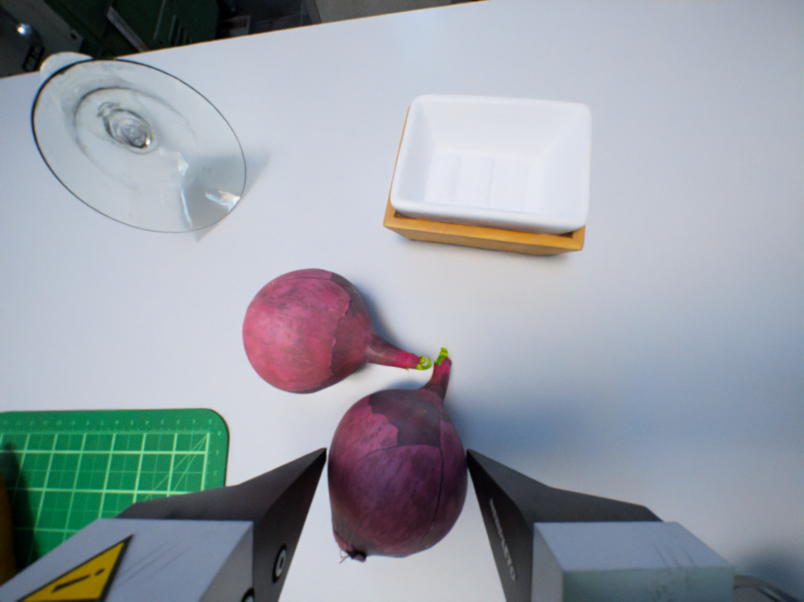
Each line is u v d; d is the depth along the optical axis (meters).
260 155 0.223
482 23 0.233
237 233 0.207
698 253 0.171
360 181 0.207
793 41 0.200
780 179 0.177
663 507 0.142
